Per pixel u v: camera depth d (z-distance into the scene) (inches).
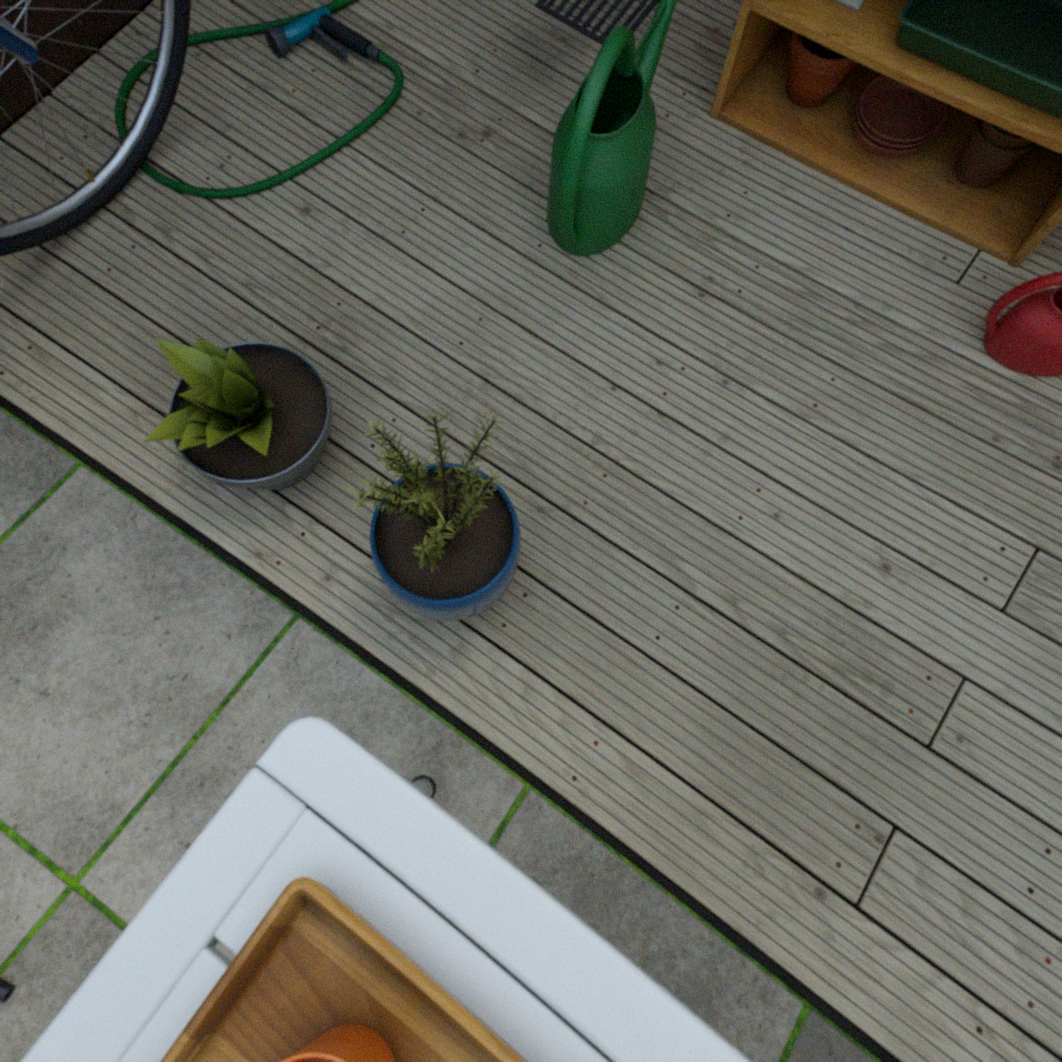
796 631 51.54
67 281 59.49
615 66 54.83
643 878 46.92
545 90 65.55
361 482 54.71
